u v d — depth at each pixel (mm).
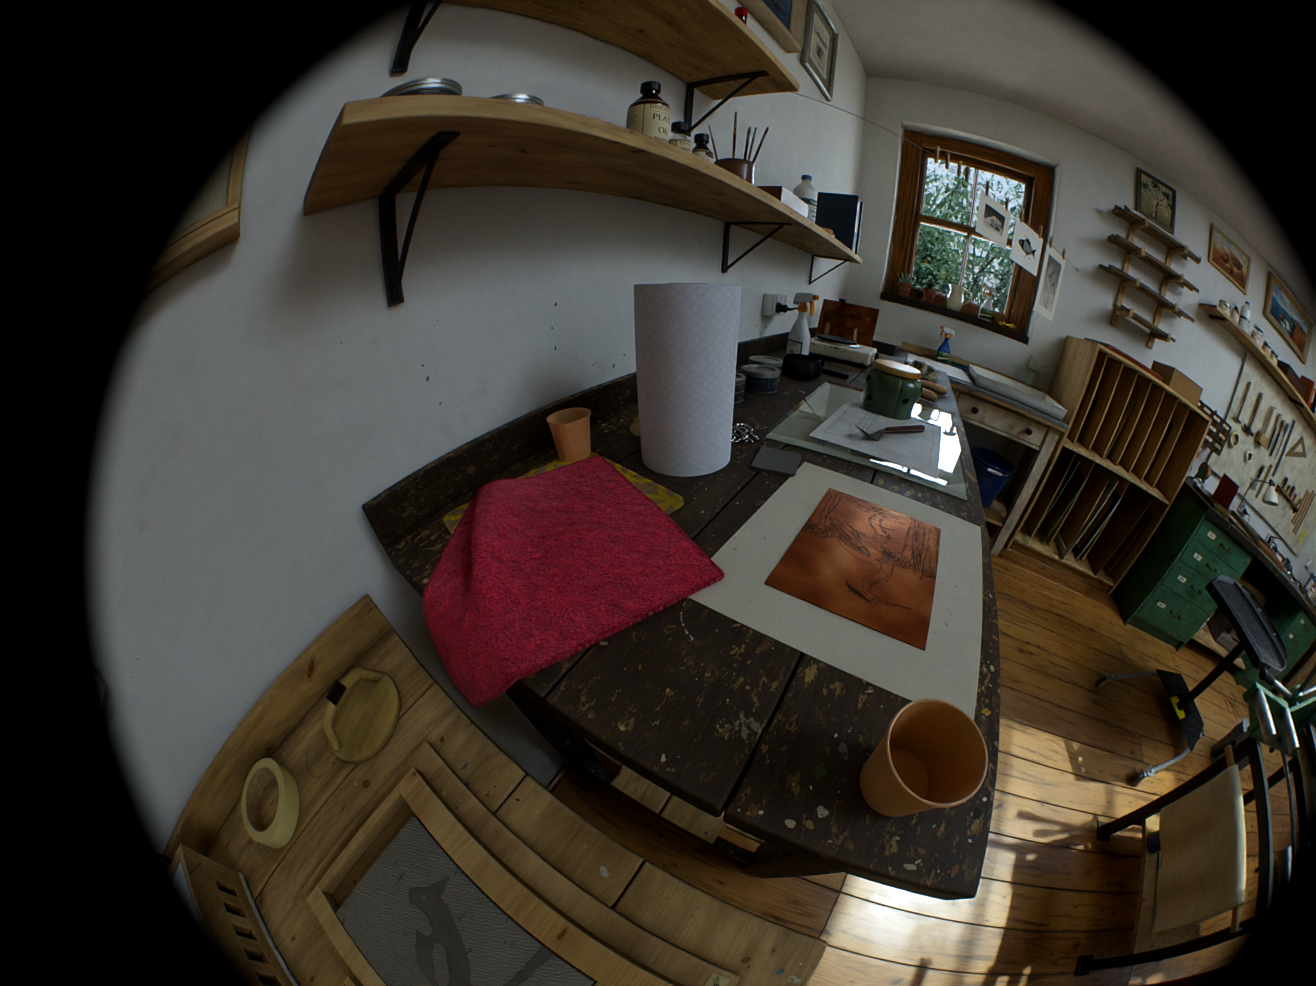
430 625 270
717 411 419
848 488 463
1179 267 595
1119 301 1017
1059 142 603
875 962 534
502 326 393
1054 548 1771
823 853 165
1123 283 927
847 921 636
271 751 179
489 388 420
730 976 153
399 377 296
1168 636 1253
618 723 221
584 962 143
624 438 545
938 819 174
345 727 238
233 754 122
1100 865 563
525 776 268
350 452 273
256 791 131
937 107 839
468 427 415
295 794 162
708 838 672
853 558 356
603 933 171
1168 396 962
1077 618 1455
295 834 133
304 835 139
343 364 225
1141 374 997
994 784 186
